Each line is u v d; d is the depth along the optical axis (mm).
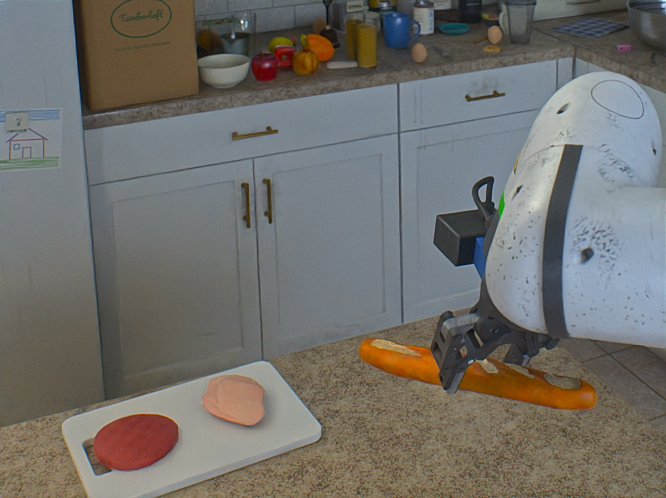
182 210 2839
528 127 3280
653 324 674
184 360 2921
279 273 3000
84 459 1299
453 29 3480
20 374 2558
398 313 3190
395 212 3121
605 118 791
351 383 1475
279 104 2897
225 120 2837
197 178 2832
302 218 3000
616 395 1438
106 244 2756
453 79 3125
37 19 2426
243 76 2881
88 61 2668
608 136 774
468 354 960
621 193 711
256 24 3488
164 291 2858
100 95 2694
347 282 3102
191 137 2804
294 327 3052
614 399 1429
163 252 2837
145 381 2873
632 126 795
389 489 1255
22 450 1337
